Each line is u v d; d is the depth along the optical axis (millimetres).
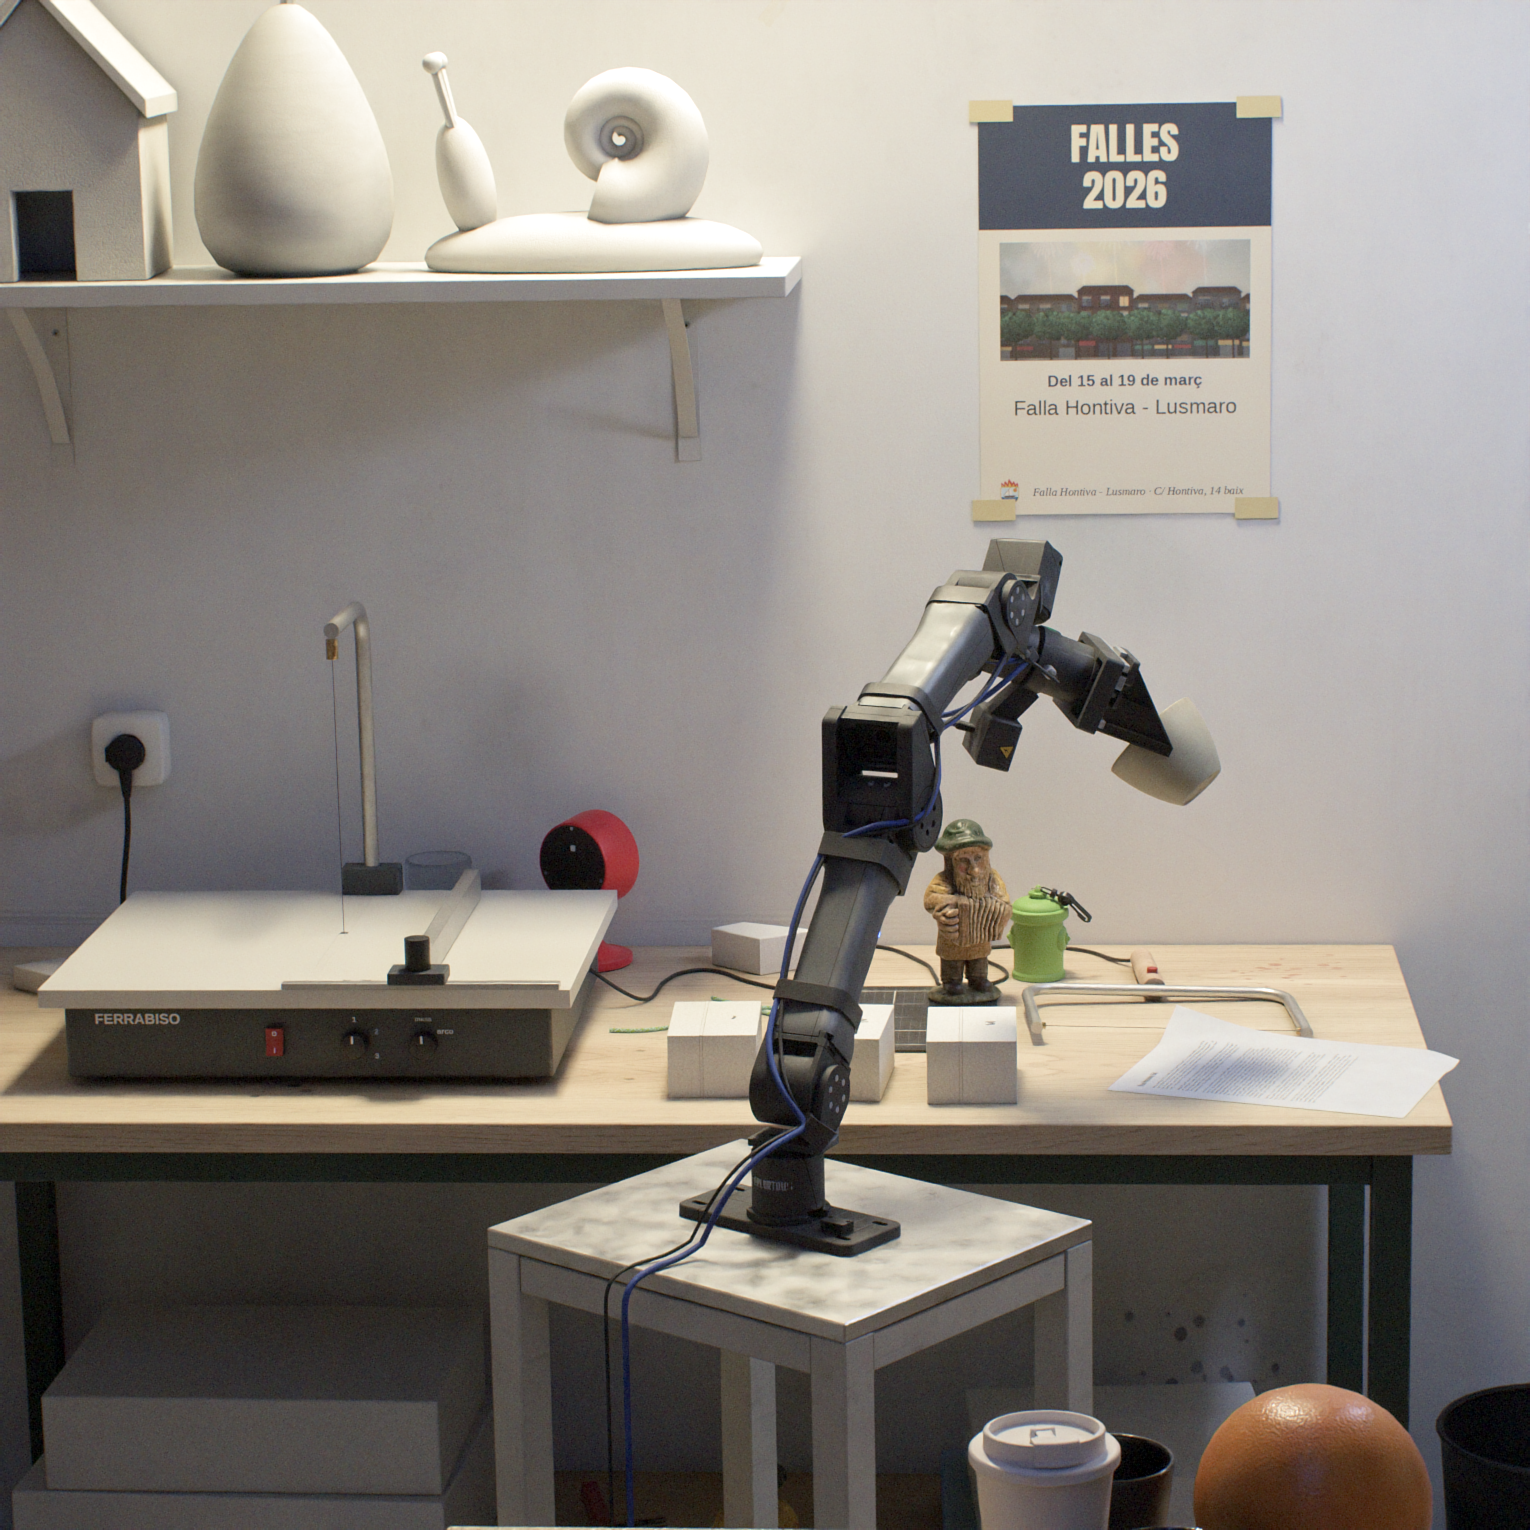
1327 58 4007
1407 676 4128
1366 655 4127
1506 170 4017
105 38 3959
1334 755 4151
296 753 4227
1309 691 4139
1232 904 4190
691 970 4118
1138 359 4080
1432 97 4007
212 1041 3727
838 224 4074
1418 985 4194
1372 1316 3617
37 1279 4285
